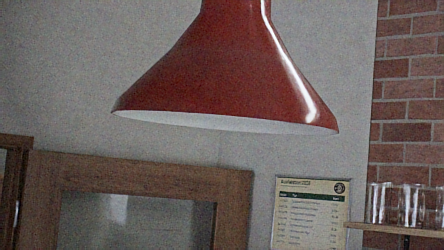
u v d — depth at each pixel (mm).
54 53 3689
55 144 3653
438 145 3334
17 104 3555
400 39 3563
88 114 3771
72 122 3716
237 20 785
